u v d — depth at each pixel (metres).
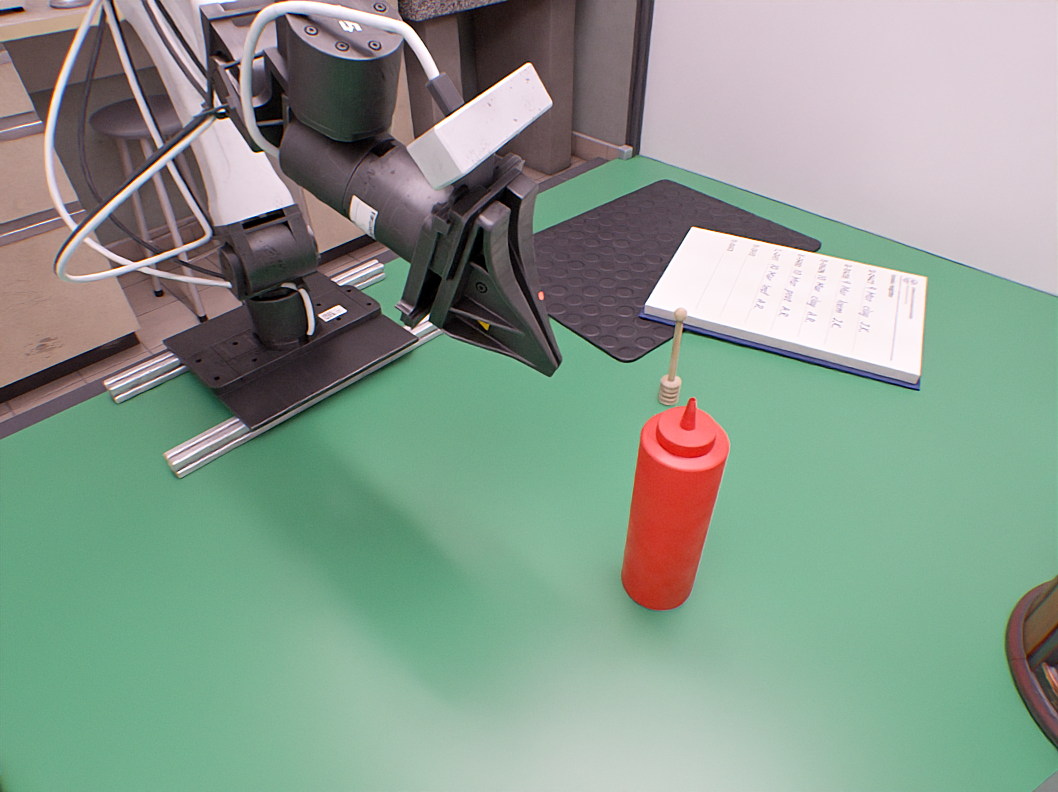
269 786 0.420
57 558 0.548
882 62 0.834
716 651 0.484
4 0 1.462
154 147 2.282
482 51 2.894
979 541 0.554
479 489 0.600
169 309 2.211
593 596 0.518
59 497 0.596
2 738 0.443
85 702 0.460
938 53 0.789
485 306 0.421
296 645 0.490
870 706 0.454
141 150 2.258
